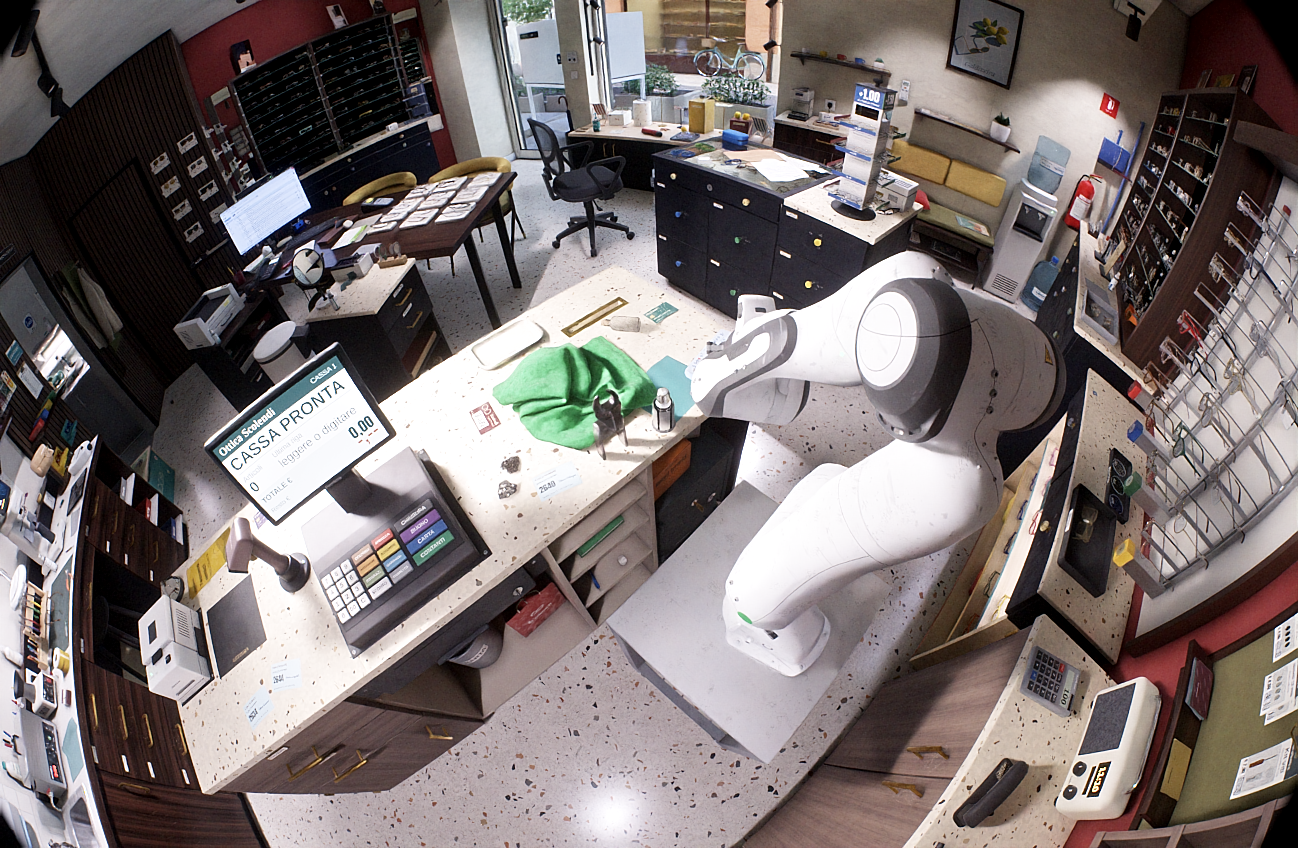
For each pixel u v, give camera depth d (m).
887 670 1.347
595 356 1.065
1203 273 0.574
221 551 0.764
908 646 1.388
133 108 1.174
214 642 0.624
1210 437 0.493
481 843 1.043
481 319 2.710
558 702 1.376
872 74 2.310
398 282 1.767
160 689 0.456
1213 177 0.371
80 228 1.288
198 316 1.742
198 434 2.304
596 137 3.523
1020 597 0.796
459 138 4.285
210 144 2.104
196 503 1.926
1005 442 1.657
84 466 1.012
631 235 3.171
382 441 0.722
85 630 0.619
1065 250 2.290
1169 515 0.582
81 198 1.160
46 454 0.796
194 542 1.755
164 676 0.462
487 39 3.510
